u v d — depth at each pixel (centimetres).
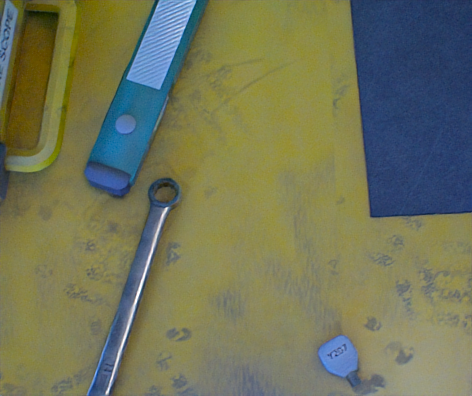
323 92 69.4
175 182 66.4
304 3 71.7
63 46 66.8
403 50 70.0
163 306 64.8
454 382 62.9
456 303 64.5
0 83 64.1
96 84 69.9
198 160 68.0
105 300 65.0
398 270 65.3
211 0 71.9
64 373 63.5
